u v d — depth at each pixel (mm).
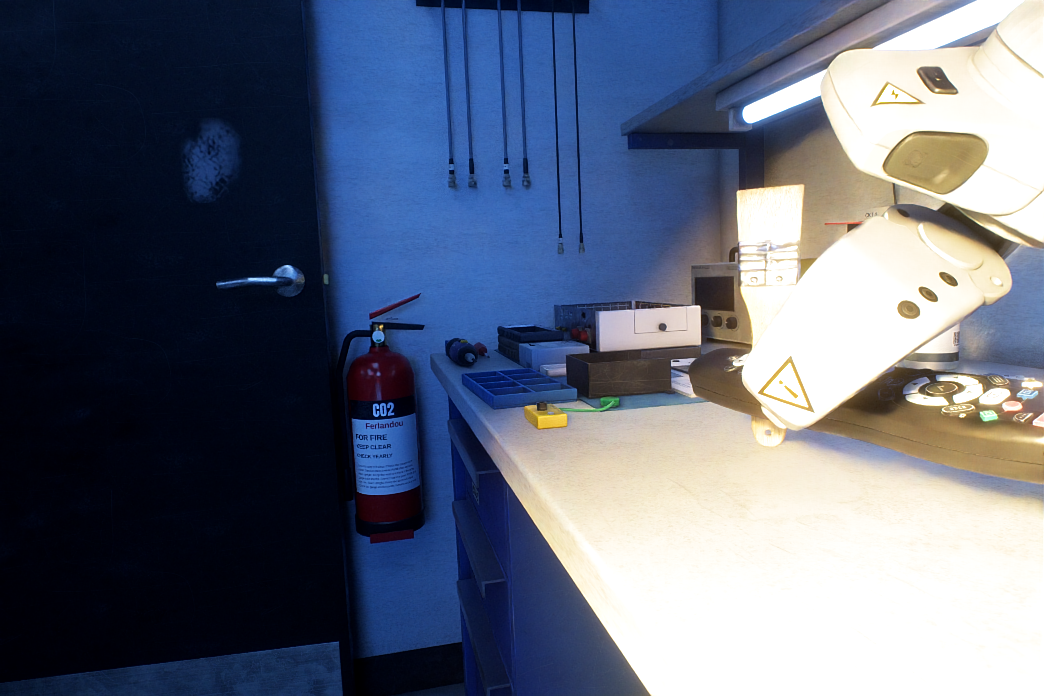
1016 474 280
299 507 1400
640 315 1117
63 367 1303
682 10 1622
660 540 391
